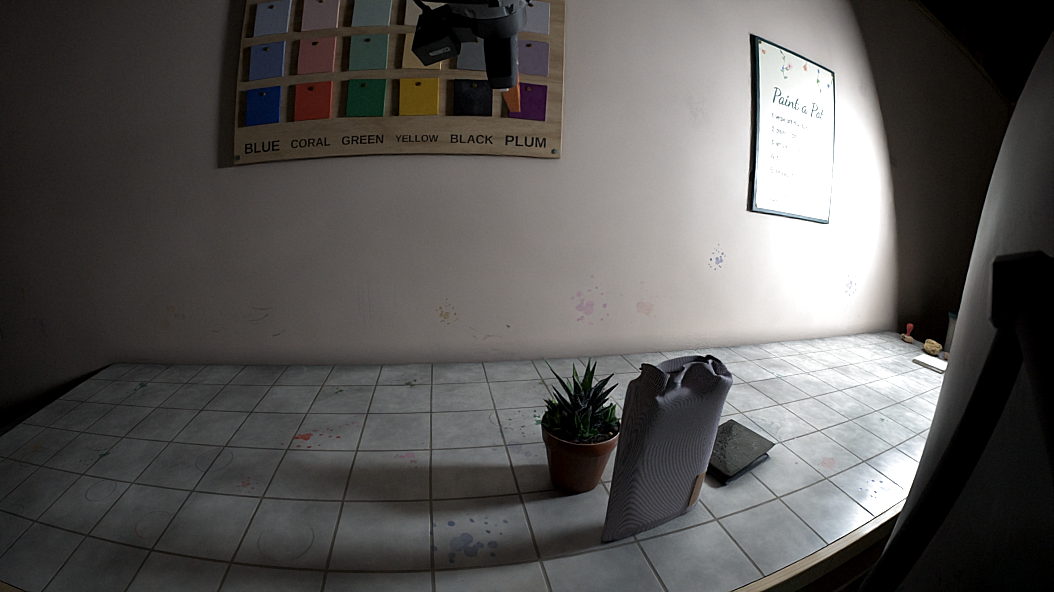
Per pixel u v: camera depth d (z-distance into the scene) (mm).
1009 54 1807
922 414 529
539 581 302
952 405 62
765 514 365
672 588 287
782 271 898
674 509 365
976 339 53
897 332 1116
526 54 632
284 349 703
